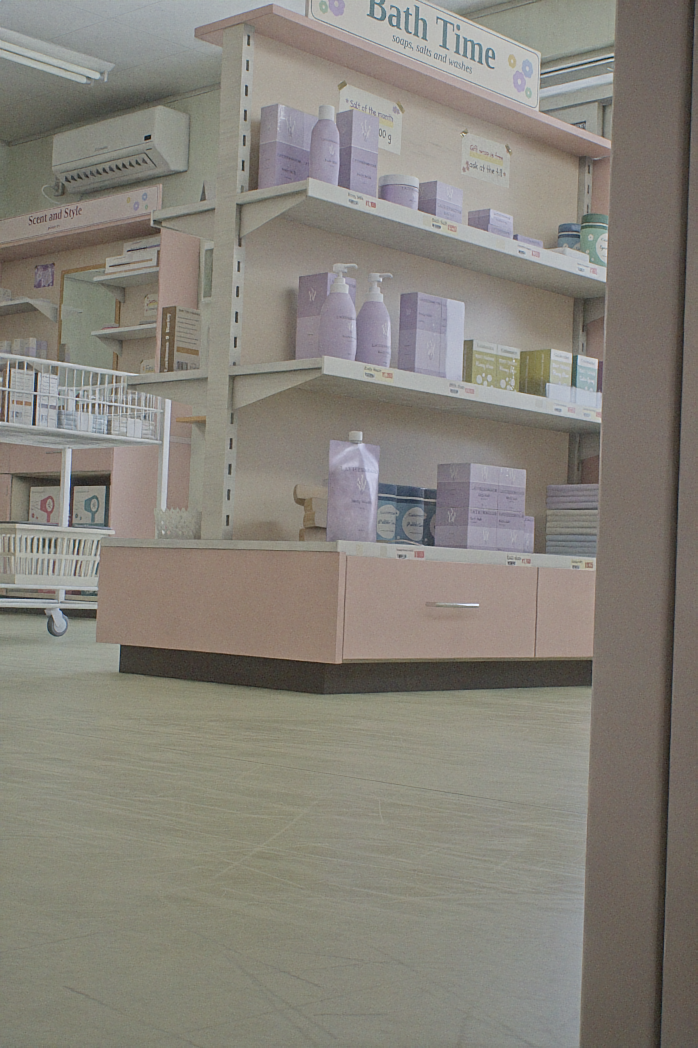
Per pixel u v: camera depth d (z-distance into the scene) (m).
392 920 0.973
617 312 0.320
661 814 0.307
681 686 0.303
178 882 1.066
